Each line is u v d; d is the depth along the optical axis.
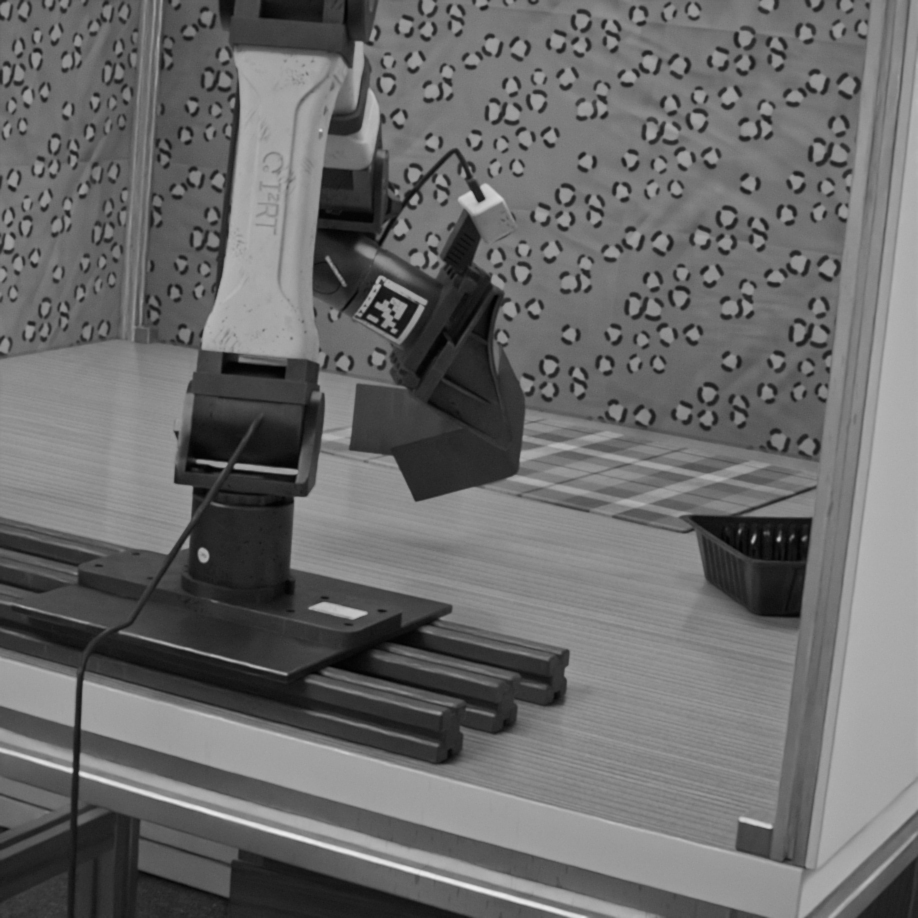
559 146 2.269
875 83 1.087
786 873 1.170
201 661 1.319
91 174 2.432
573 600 1.635
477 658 1.407
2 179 2.301
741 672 1.496
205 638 1.343
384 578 1.649
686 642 1.554
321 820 1.312
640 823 1.211
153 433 2.063
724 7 2.166
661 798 1.251
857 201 1.100
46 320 2.409
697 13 2.180
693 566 1.760
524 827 1.239
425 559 1.712
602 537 1.826
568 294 2.289
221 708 1.336
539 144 2.279
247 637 1.353
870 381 1.111
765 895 1.178
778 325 2.191
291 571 1.505
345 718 1.300
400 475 1.982
